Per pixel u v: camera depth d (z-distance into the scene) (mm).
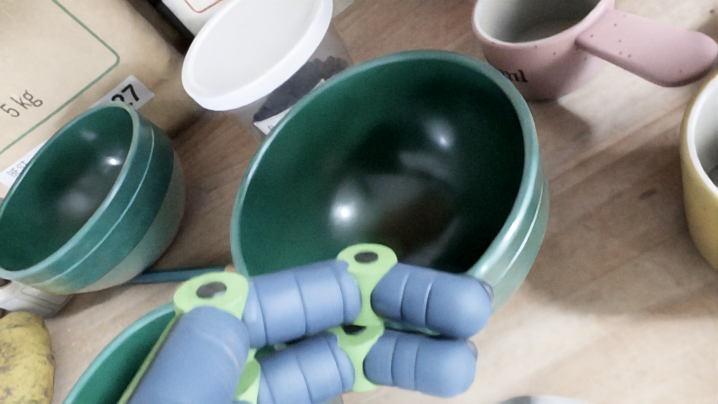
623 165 200
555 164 214
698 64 167
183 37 387
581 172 207
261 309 103
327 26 234
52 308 328
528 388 175
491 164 196
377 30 324
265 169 201
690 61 169
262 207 200
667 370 159
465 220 208
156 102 346
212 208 310
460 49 278
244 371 108
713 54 167
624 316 172
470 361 107
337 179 225
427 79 194
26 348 285
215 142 346
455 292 104
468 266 196
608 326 173
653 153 196
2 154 335
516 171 179
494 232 192
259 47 240
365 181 227
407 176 225
